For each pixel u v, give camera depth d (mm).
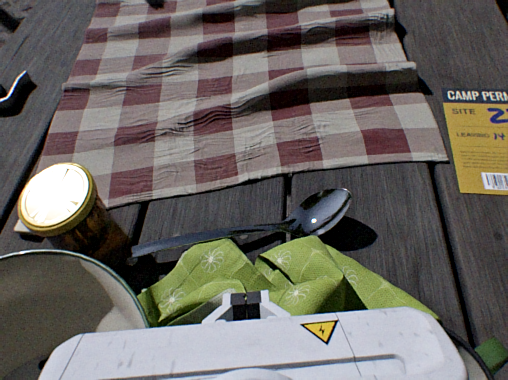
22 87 580
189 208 435
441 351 185
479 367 248
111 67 595
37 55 631
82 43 641
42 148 520
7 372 345
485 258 375
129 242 417
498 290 356
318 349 200
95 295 340
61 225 357
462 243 385
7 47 652
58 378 191
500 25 581
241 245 403
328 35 585
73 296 348
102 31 639
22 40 660
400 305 337
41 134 524
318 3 646
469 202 411
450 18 600
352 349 199
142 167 474
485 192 416
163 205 440
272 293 341
